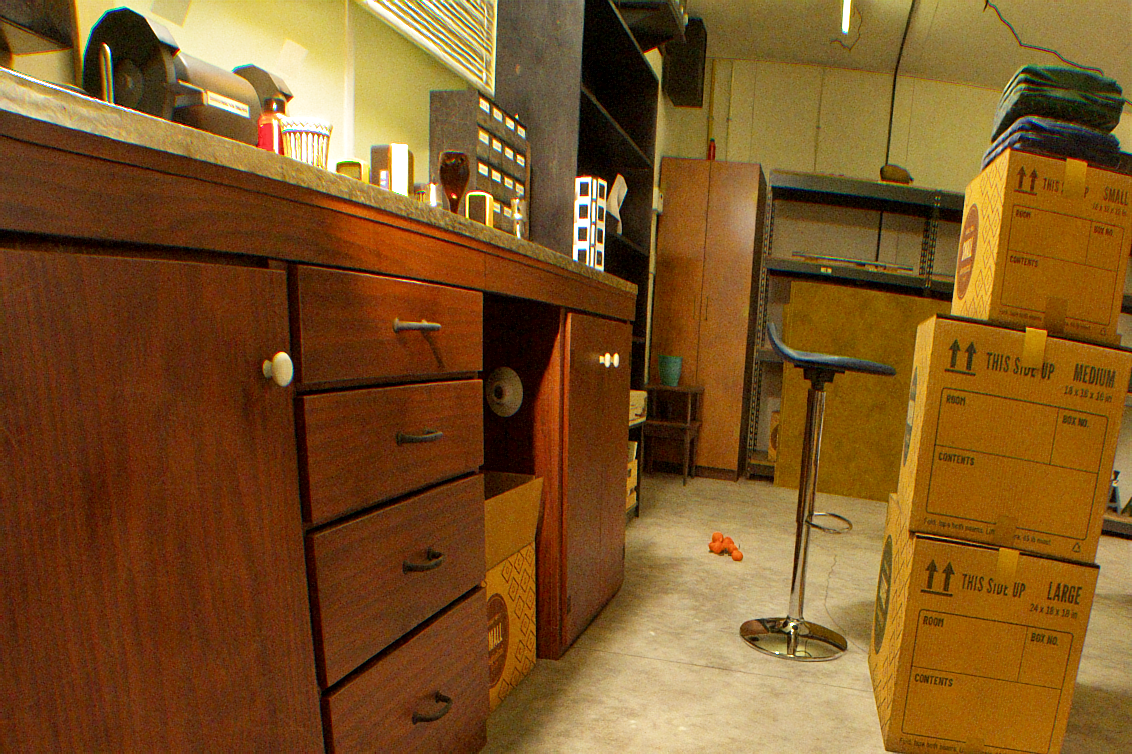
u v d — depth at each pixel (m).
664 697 2.029
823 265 5.084
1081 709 2.283
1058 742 1.827
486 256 1.364
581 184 2.288
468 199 1.844
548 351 1.893
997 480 1.648
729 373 5.241
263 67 1.438
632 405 3.491
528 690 1.983
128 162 0.577
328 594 1.016
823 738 1.911
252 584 0.854
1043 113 1.467
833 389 5.280
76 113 0.514
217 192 0.696
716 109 5.245
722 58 5.118
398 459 1.159
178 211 0.650
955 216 5.250
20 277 0.499
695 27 4.457
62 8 0.829
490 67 2.395
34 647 0.565
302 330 0.879
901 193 4.861
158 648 0.715
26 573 0.548
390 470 1.139
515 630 1.941
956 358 1.579
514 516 1.804
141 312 0.629
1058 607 1.718
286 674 0.941
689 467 5.522
